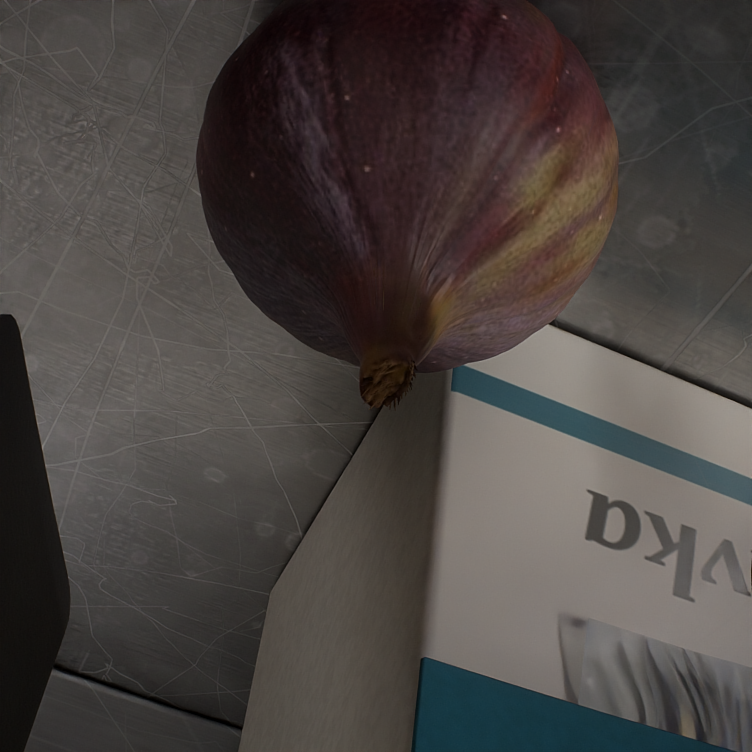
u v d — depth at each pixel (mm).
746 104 157
